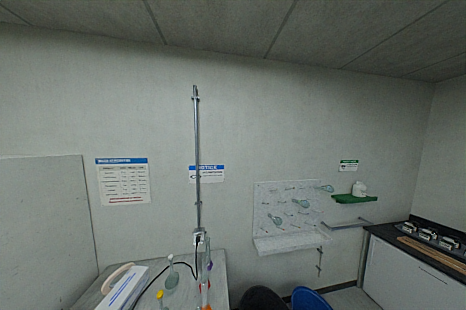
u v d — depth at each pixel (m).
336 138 0.819
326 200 0.867
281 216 0.797
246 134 0.705
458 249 0.739
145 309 0.474
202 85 0.631
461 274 0.596
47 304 0.450
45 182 0.448
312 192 0.818
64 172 0.505
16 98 0.510
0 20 0.471
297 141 0.769
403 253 0.767
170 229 0.692
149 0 0.405
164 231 0.688
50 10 0.436
